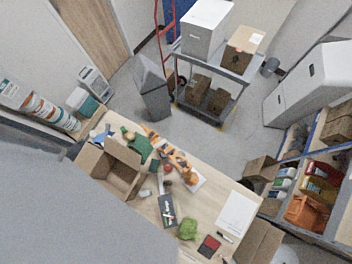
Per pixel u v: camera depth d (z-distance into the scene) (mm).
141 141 796
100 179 722
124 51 1904
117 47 1755
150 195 741
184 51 951
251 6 1122
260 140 1645
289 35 1333
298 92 1051
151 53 2040
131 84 1947
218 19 705
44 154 202
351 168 635
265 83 1782
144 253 137
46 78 1207
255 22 1203
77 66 1408
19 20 930
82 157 567
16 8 909
